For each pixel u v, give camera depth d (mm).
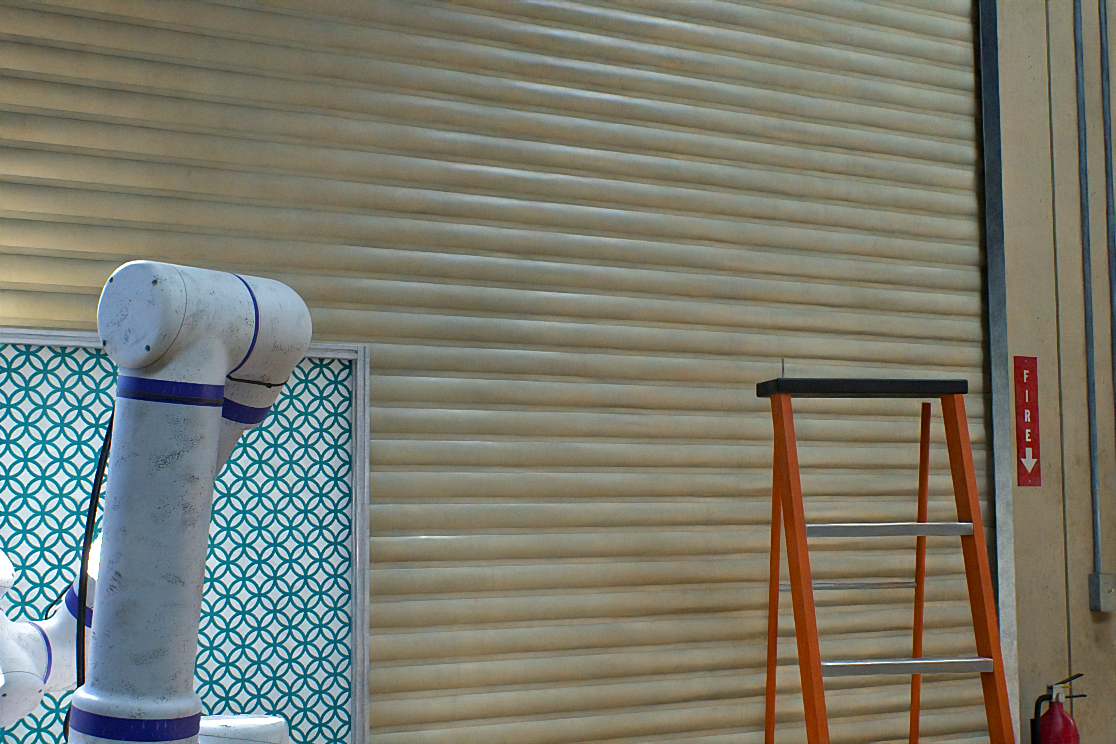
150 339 2014
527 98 4250
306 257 3898
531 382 4193
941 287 4957
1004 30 5263
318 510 3623
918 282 4907
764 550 4534
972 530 3830
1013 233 5213
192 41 3793
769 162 4649
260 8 3894
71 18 3654
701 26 4562
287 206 3890
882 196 4856
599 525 4265
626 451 4322
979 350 5015
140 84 3727
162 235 3722
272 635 3544
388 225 4015
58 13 3644
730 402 4510
